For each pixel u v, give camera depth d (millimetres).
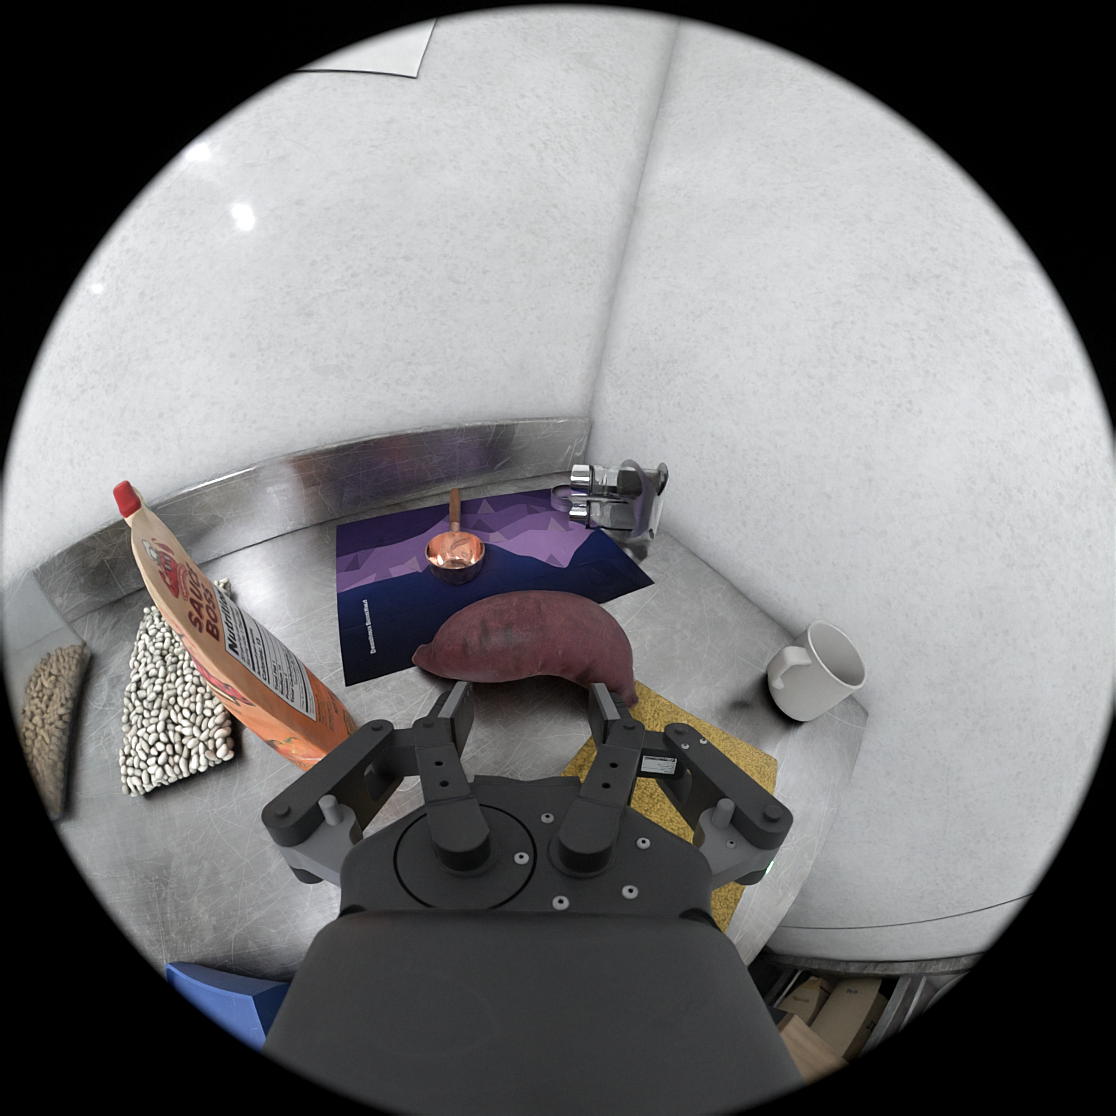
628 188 249
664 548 427
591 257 319
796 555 316
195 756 108
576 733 220
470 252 247
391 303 244
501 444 442
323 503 328
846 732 238
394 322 262
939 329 106
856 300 158
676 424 395
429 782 66
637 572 376
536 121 136
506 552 361
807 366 233
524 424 442
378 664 228
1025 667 93
